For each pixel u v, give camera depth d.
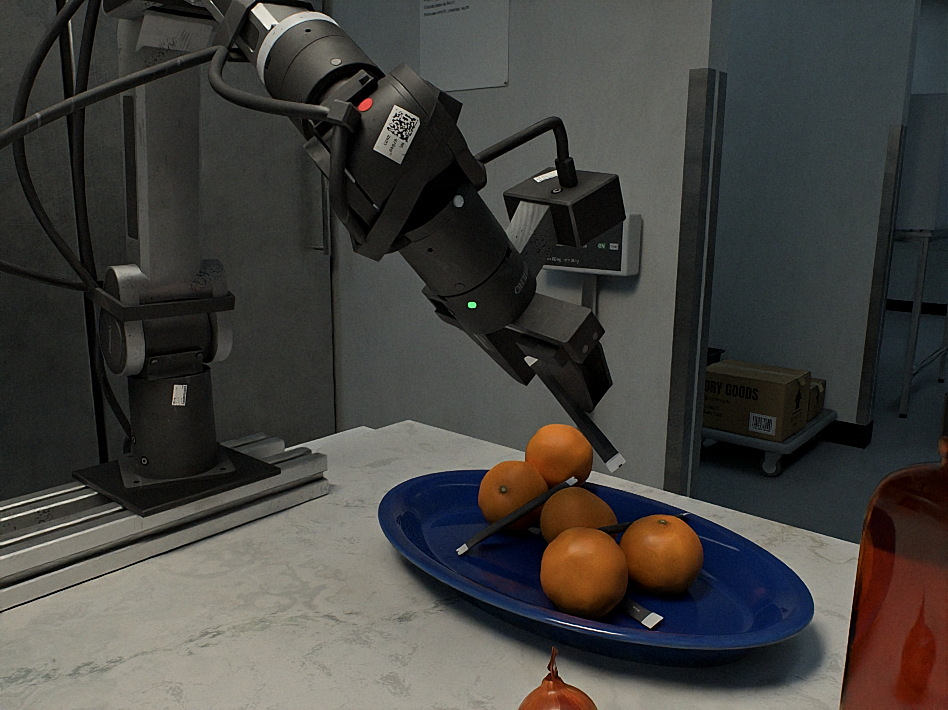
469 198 0.440
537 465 0.666
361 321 2.440
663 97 1.697
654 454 1.852
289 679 0.473
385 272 2.337
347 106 0.388
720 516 0.714
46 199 1.765
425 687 0.467
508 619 0.527
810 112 3.179
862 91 3.045
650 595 0.552
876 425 3.574
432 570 0.535
